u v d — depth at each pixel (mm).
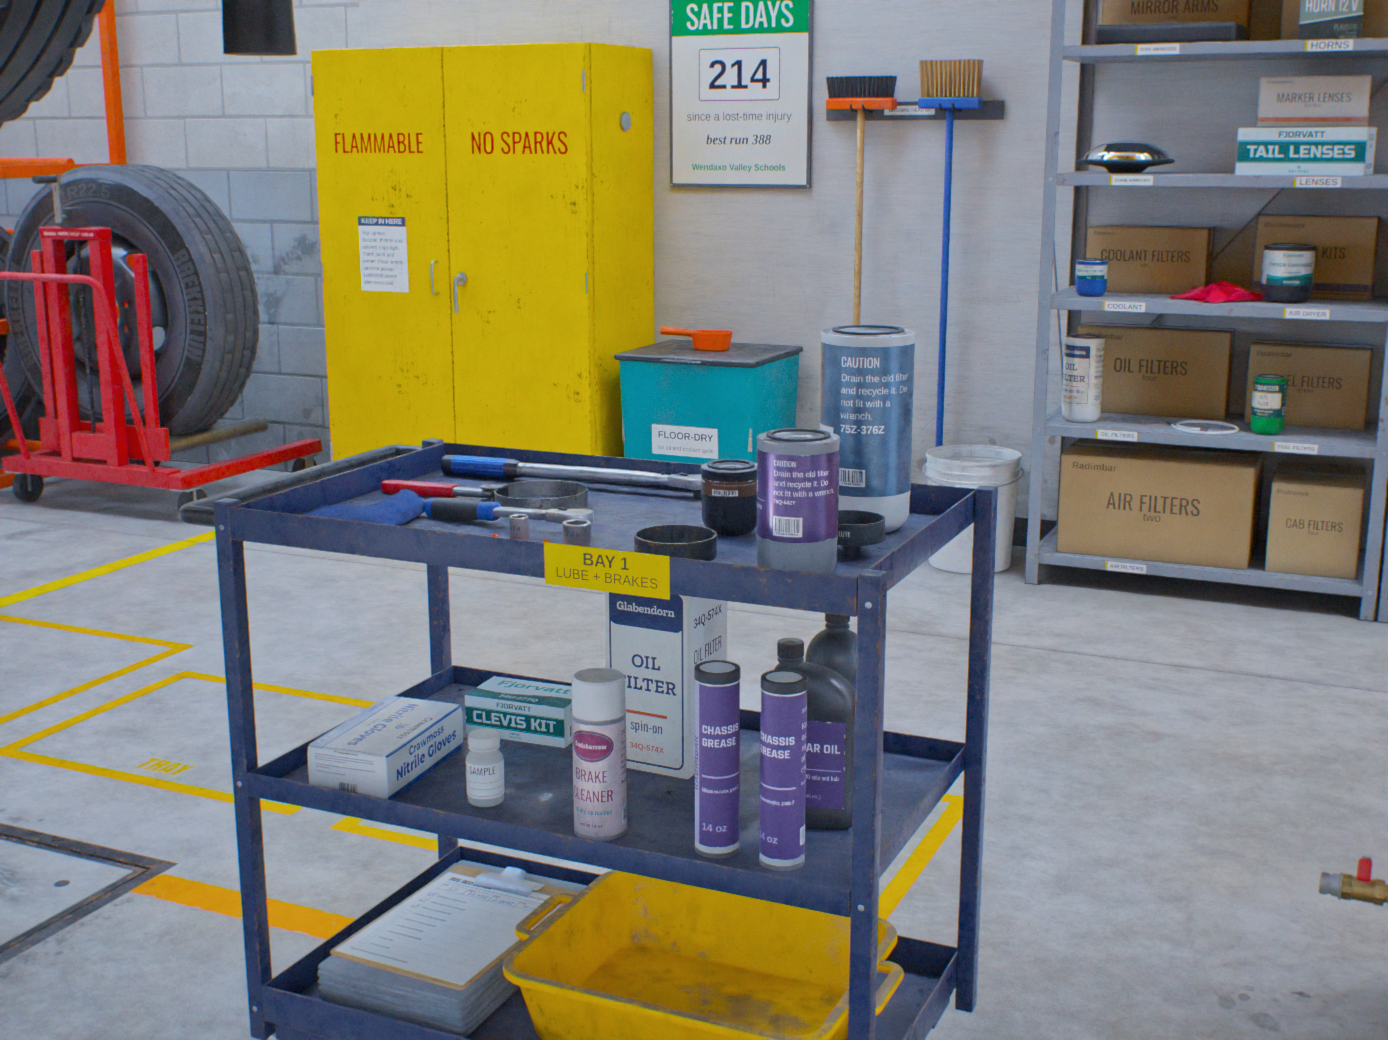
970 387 5462
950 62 5168
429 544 1954
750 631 4560
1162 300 4755
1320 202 4893
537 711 2325
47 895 2978
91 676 4190
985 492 2144
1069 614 4716
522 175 5435
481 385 5673
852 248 5532
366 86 5615
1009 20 5161
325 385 6575
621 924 2423
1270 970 2700
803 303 5647
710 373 5334
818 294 5618
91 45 6711
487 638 4501
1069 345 4905
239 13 2113
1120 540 4929
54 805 3379
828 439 1825
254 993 2233
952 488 2186
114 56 6611
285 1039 2241
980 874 2278
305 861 3115
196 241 5721
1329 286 4751
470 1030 2186
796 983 2319
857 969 1830
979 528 2157
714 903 2379
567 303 5464
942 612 4739
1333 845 3176
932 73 5224
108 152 6791
